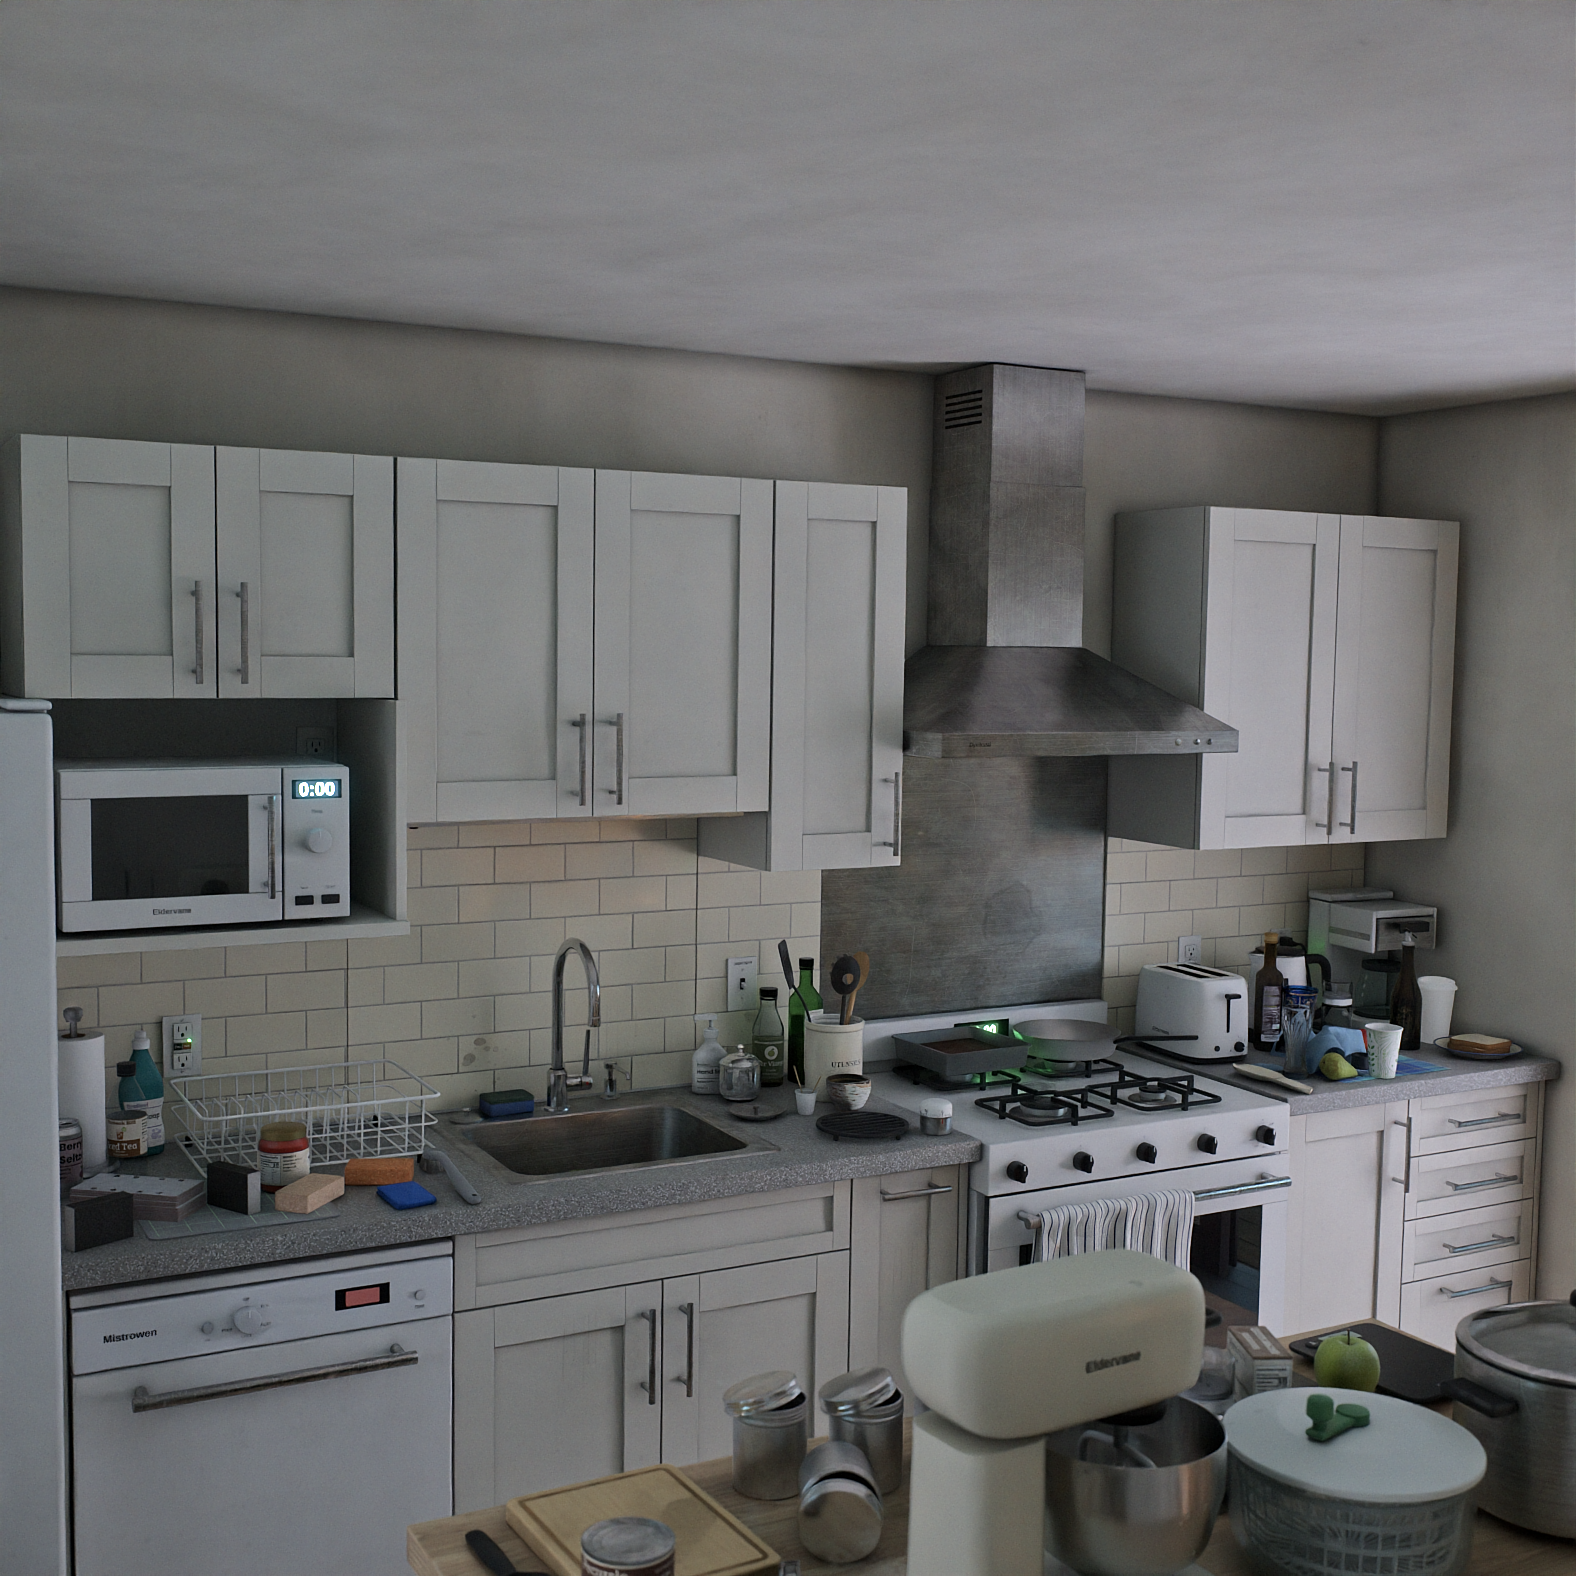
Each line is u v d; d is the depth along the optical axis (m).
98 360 3.305
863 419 4.046
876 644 3.719
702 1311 3.346
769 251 2.847
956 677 3.884
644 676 3.495
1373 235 2.678
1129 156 2.266
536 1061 3.791
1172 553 4.207
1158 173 2.345
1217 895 4.612
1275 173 2.337
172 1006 3.442
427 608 3.280
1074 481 4.038
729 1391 2.095
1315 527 4.242
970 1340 1.636
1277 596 4.215
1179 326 3.458
